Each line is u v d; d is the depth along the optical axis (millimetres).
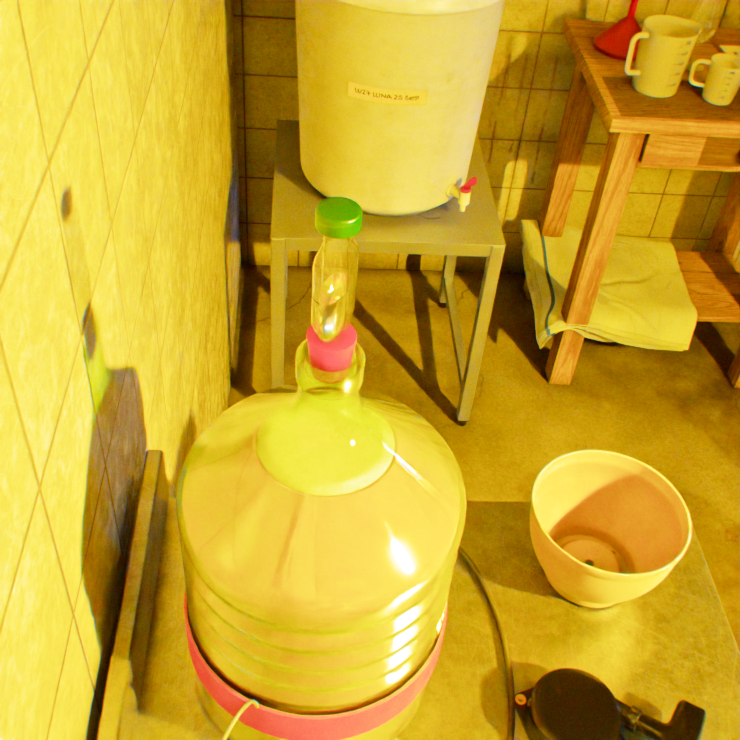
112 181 822
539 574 998
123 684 787
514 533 1036
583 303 2297
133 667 820
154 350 1089
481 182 2143
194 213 1481
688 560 1027
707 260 2619
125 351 902
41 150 593
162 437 1171
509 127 2498
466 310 2691
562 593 972
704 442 2375
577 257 2253
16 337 548
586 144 2546
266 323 2581
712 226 2757
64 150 652
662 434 2384
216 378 1966
